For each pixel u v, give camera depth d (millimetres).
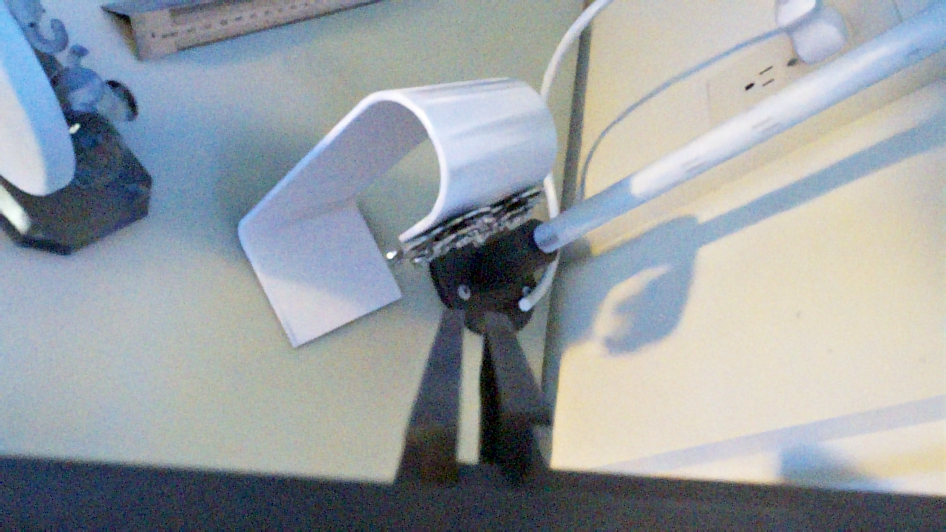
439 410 59
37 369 224
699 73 470
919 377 253
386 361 322
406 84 414
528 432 63
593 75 596
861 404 264
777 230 343
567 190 527
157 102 292
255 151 318
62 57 271
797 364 295
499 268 368
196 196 288
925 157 299
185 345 260
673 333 361
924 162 298
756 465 300
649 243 416
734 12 476
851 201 317
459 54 466
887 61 237
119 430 233
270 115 332
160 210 274
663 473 336
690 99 462
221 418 259
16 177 209
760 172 393
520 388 70
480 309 370
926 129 306
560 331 439
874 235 298
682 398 333
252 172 312
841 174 330
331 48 381
